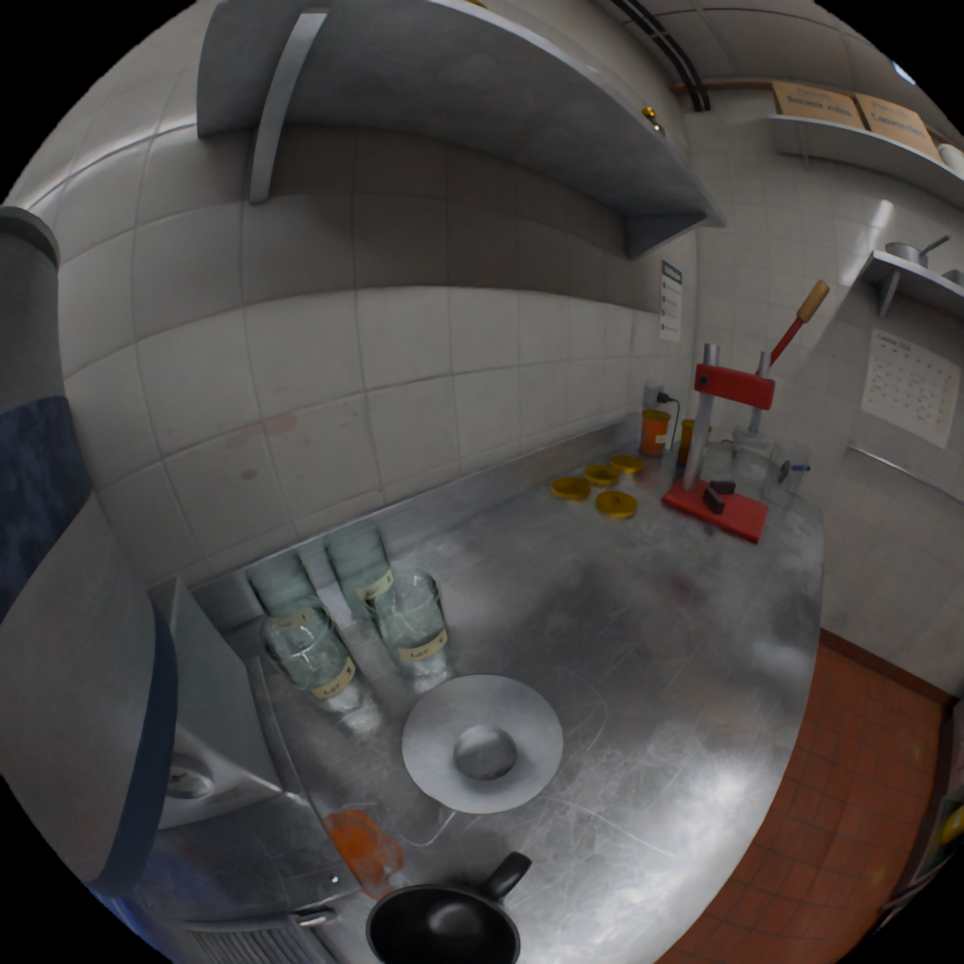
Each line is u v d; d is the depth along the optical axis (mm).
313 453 397
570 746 252
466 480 585
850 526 851
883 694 590
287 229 252
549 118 246
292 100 116
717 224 528
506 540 564
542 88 177
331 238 295
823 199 449
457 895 107
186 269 187
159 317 187
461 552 537
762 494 674
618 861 136
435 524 571
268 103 82
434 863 142
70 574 51
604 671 330
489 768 234
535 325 583
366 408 430
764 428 1088
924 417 466
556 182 467
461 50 105
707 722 246
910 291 323
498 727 256
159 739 69
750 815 135
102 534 94
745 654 312
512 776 205
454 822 182
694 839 136
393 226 340
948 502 412
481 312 495
